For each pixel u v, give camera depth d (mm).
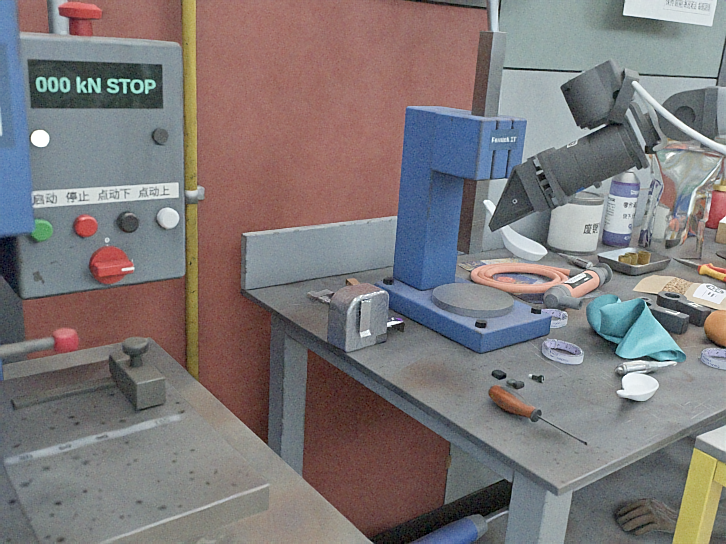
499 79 1061
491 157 1053
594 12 1742
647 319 1075
